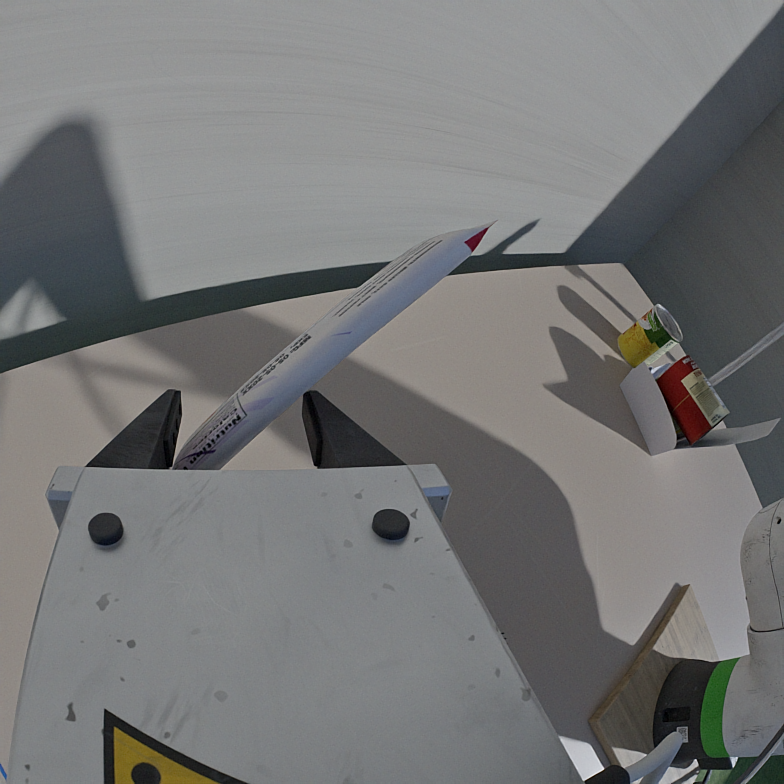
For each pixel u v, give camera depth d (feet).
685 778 1.002
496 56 1.238
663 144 2.206
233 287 1.850
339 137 1.371
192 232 1.438
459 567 0.210
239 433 0.425
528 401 1.712
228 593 0.171
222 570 0.182
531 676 1.128
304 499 0.239
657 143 2.172
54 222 1.019
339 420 0.455
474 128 1.590
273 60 0.962
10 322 1.204
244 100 1.050
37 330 1.337
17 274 1.068
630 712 1.112
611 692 1.180
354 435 0.426
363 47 1.041
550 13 1.074
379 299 0.444
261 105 1.098
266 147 1.265
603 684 1.195
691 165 2.633
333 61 1.053
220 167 1.244
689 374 1.711
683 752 0.959
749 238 2.861
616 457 1.795
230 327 1.325
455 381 1.598
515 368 1.776
